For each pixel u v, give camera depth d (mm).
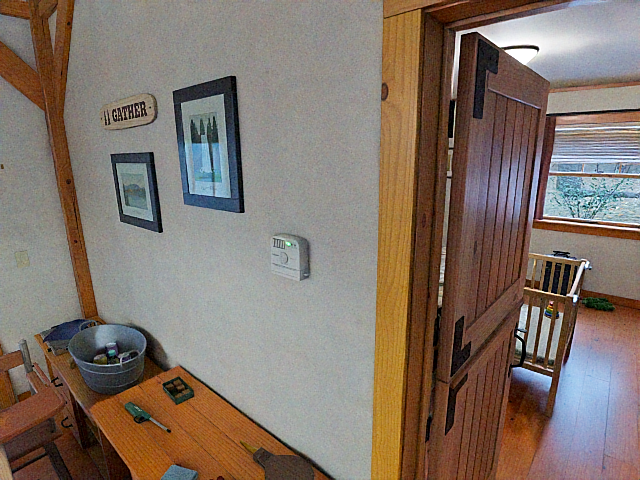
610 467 1968
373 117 837
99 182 2163
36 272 2491
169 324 1866
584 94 3904
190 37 1255
